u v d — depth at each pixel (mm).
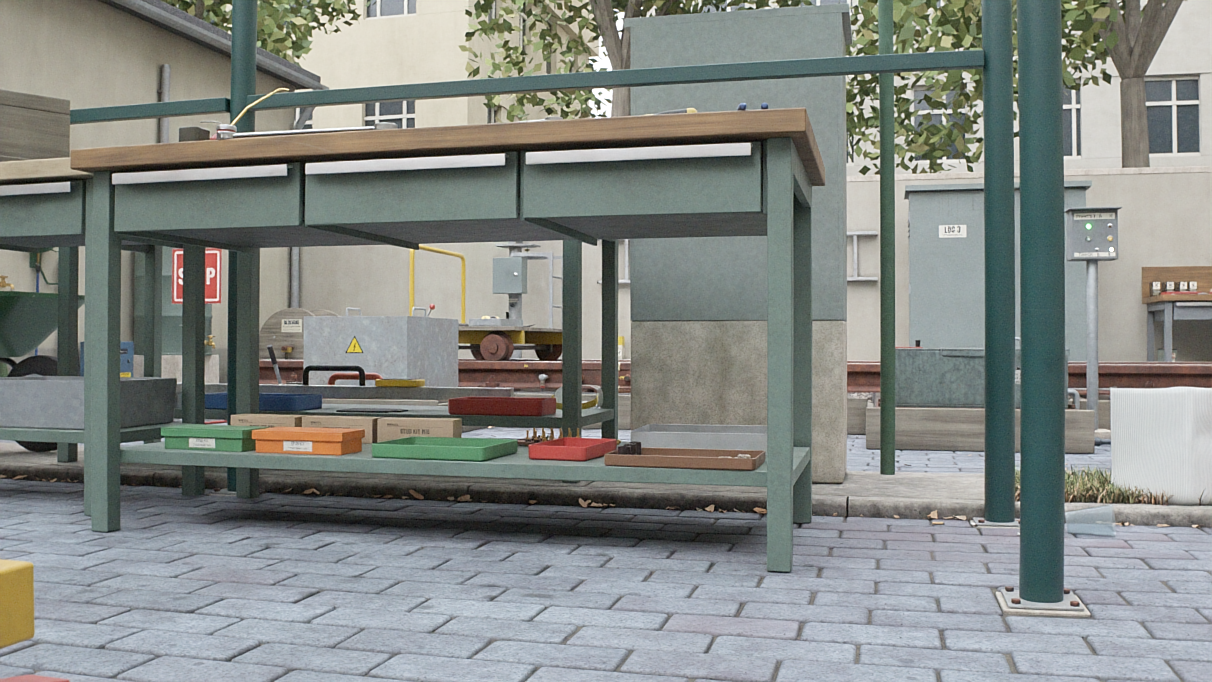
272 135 2214
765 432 2519
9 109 2706
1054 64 1703
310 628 1567
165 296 7755
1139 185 8401
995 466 2486
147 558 2067
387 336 4982
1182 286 8024
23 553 2092
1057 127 1704
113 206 2357
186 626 1567
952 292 8185
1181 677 1330
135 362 7794
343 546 2218
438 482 2962
